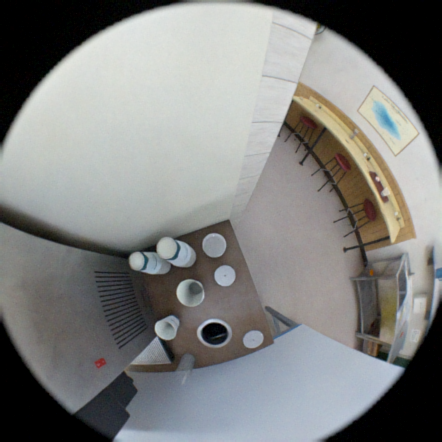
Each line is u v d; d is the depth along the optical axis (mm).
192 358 527
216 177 348
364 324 1029
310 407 116
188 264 583
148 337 433
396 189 655
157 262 508
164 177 276
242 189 503
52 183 118
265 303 1405
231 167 326
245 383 377
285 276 1483
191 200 416
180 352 535
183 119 163
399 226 706
